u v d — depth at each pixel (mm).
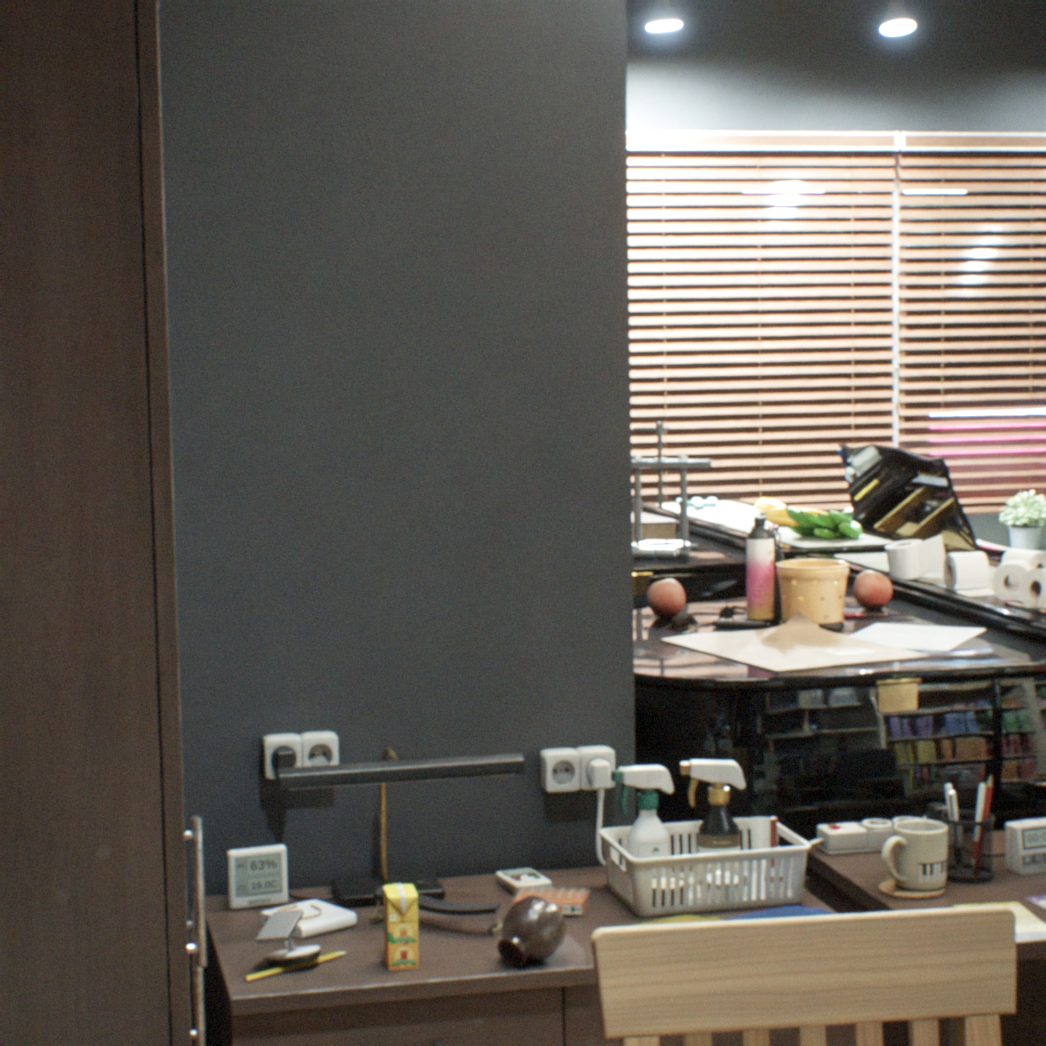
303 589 3249
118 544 1885
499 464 3301
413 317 3249
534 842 3370
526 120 3261
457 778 3066
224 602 3223
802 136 7363
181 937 1932
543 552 3330
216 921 3103
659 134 7246
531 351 3296
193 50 3138
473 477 3294
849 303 7487
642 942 2162
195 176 3155
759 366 7438
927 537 6017
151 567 1894
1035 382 7673
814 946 2185
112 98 1849
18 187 1838
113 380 1871
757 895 3122
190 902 3253
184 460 3190
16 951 1897
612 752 3346
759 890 3121
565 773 3348
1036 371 7666
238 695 3241
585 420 3326
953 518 5782
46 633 1878
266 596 3237
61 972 1908
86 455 1872
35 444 1861
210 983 3095
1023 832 3325
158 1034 1934
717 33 7337
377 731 3296
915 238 7524
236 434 3204
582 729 3371
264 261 3190
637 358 7330
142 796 1911
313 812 3284
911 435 7587
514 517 3314
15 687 1876
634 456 5396
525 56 3252
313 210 3200
